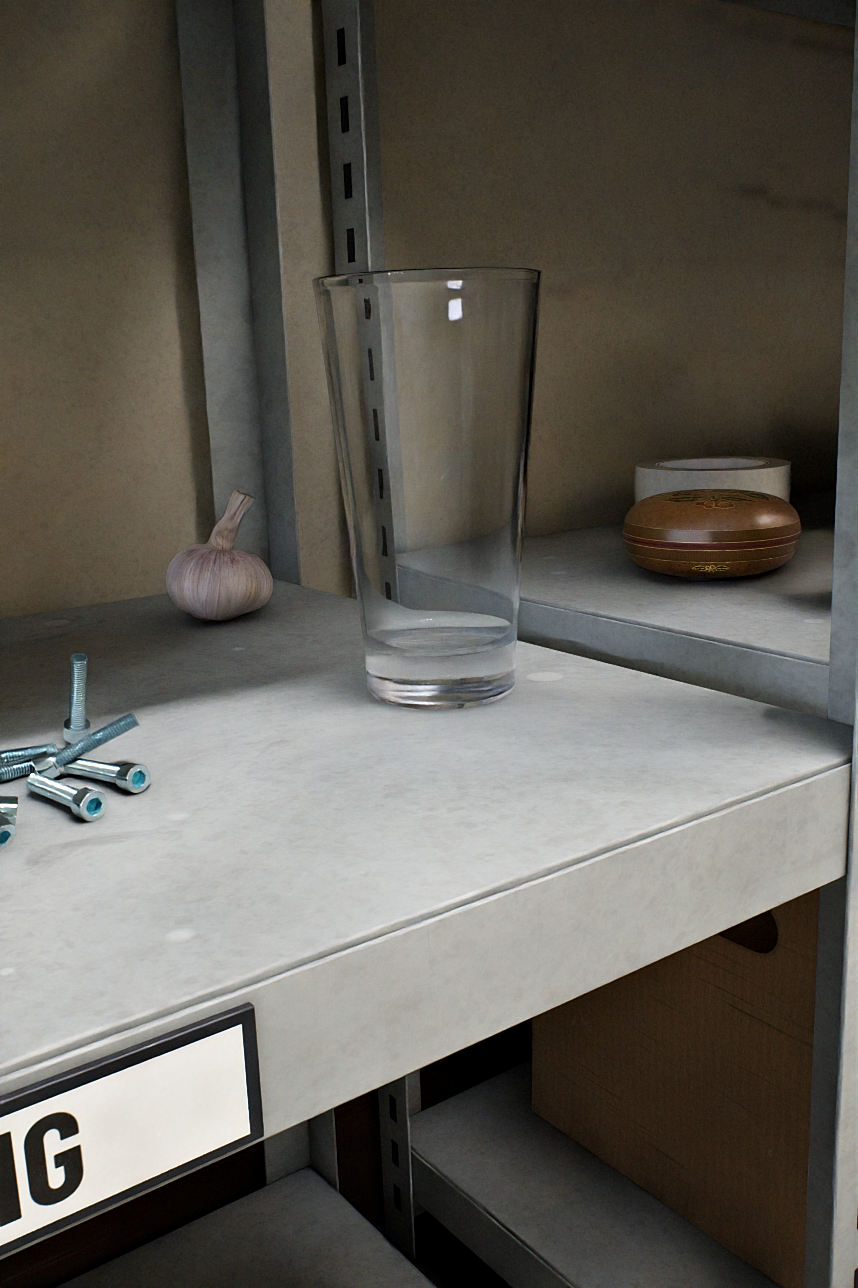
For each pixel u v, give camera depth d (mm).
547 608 671
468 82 833
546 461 932
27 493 701
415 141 816
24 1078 248
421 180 824
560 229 902
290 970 285
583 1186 848
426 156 823
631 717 461
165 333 734
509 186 868
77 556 724
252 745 444
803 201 1059
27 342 687
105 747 448
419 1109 941
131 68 696
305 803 385
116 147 698
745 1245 770
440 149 829
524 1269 800
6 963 289
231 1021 273
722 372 1033
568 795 384
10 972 285
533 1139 901
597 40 894
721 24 965
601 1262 778
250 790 399
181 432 751
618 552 824
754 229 1027
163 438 744
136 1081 261
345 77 735
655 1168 828
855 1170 448
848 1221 452
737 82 987
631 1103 838
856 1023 432
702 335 1011
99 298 707
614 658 635
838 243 1096
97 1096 256
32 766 419
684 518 694
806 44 1028
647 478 885
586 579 734
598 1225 810
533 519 934
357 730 458
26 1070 249
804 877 402
